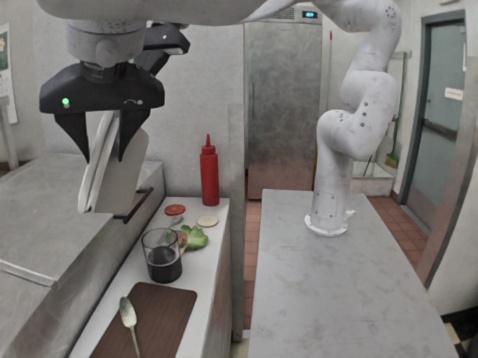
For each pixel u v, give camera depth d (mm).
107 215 561
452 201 934
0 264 359
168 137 892
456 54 1622
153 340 410
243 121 852
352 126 496
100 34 174
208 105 839
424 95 2197
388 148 2989
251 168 2724
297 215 766
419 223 2336
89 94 233
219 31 739
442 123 1986
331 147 599
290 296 480
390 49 497
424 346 334
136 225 702
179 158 921
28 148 943
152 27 391
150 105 280
